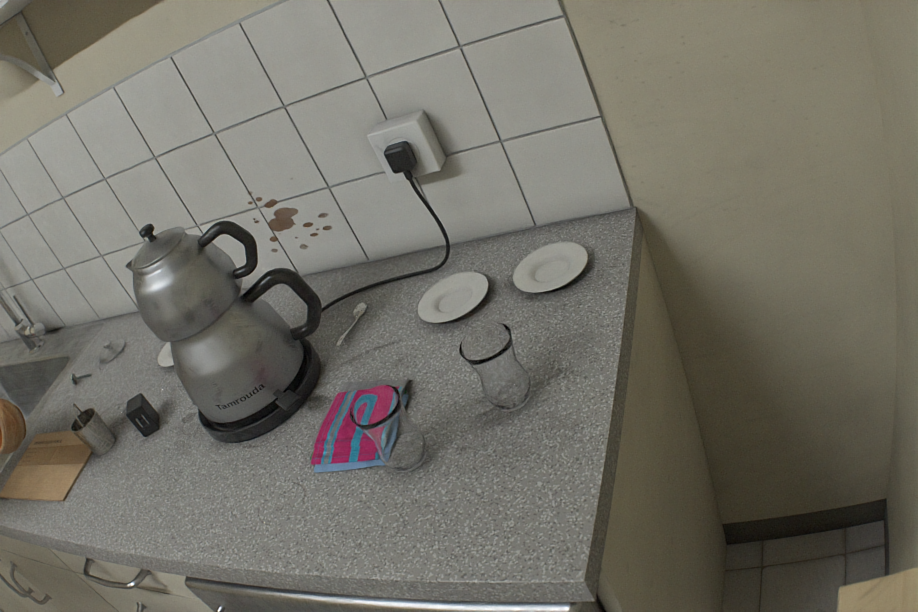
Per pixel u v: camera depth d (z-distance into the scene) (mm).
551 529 677
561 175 1056
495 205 1119
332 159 1144
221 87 1110
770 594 1365
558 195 1078
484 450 799
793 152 938
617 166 1023
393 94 1044
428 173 1115
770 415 1247
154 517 929
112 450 1112
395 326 1068
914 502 899
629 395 847
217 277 924
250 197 1236
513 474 754
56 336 1632
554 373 852
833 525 1399
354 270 1257
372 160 1126
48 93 1215
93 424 1091
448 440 835
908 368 957
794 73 868
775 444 1289
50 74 1180
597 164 1029
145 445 1084
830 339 1109
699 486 1234
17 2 942
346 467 862
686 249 1085
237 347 948
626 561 746
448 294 1069
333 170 1156
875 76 824
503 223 1136
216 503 905
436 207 1150
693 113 948
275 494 876
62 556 1149
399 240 1210
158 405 1167
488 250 1131
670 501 988
